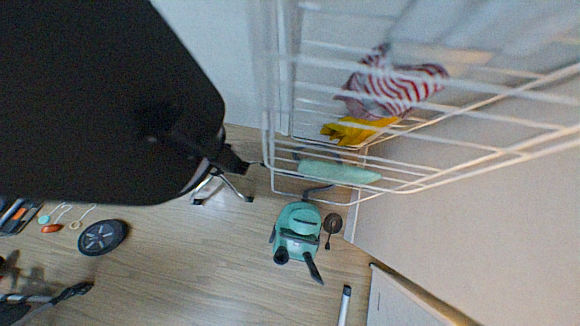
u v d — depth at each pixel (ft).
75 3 0.410
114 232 2.446
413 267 1.290
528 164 0.846
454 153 1.269
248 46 1.528
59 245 2.524
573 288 0.616
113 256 2.482
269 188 2.921
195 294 2.324
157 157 0.801
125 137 0.627
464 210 1.068
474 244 0.957
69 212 2.708
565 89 0.806
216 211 2.756
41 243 2.530
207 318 2.226
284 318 2.241
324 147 3.137
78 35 0.432
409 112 1.255
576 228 0.652
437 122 1.541
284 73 1.723
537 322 0.668
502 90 0.546
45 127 0.428
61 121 0.452
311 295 2.343
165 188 0.921
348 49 0.847
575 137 0.728
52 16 0.384
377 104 1.072
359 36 1.250
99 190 0.600
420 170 1.551
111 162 0.608
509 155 0.934
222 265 2.463
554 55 0.887
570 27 0.551
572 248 0.646
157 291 2.329
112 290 2.324
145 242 2.561
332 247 2.581
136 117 0.643
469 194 1.070
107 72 0.513
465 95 1.343
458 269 0.993
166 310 2.251
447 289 1.015
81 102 0.478
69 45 0.422
